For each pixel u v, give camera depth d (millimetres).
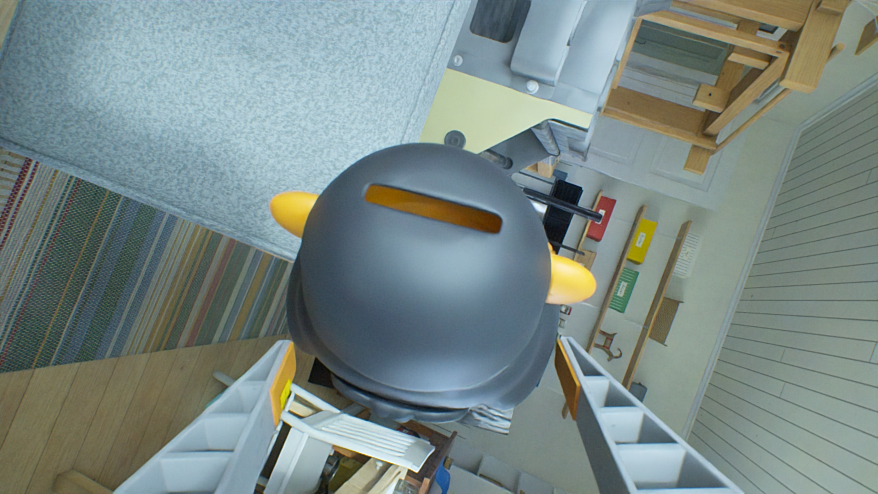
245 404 160
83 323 1390
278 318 2461
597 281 4302
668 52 6152
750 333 3647
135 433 1777
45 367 1335
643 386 3988
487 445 4302
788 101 3867
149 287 1575
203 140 426
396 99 416
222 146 426
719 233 4189
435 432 3645
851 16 2824
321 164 419
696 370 4106
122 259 1436
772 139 4201
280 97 419
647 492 122
